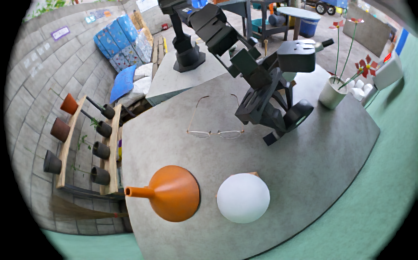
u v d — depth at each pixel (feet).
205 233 0.555
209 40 0.573
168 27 13.831
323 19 8.930
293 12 3.405
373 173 0.323
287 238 0.429
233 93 1.202
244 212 0.377
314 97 0.987
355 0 7.245
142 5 9.997
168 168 0.820
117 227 1.853
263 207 0.396
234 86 1.254
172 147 0.985
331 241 0.187
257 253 0.409
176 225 0.602
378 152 0.411
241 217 0.376
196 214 0.646
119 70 5.844
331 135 0.750
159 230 0.574
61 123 1.402
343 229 0.197
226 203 0.420
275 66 0.490
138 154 0.995
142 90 4.586
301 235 0.399
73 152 1.885
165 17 12.614
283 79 0.713
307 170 0.670
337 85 0.759
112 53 4.938
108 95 4.776
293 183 0.649
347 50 5.038
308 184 0.612
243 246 0.462
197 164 0.866
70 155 1.725
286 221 0.509
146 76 5.532
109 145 2.510
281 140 0.846
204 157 0.890
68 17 1.706
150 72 5.732
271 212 0.574
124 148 1.062
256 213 0.379
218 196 0.480
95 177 1.634
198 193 0.716
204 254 0.449
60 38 1.578
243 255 0.417
